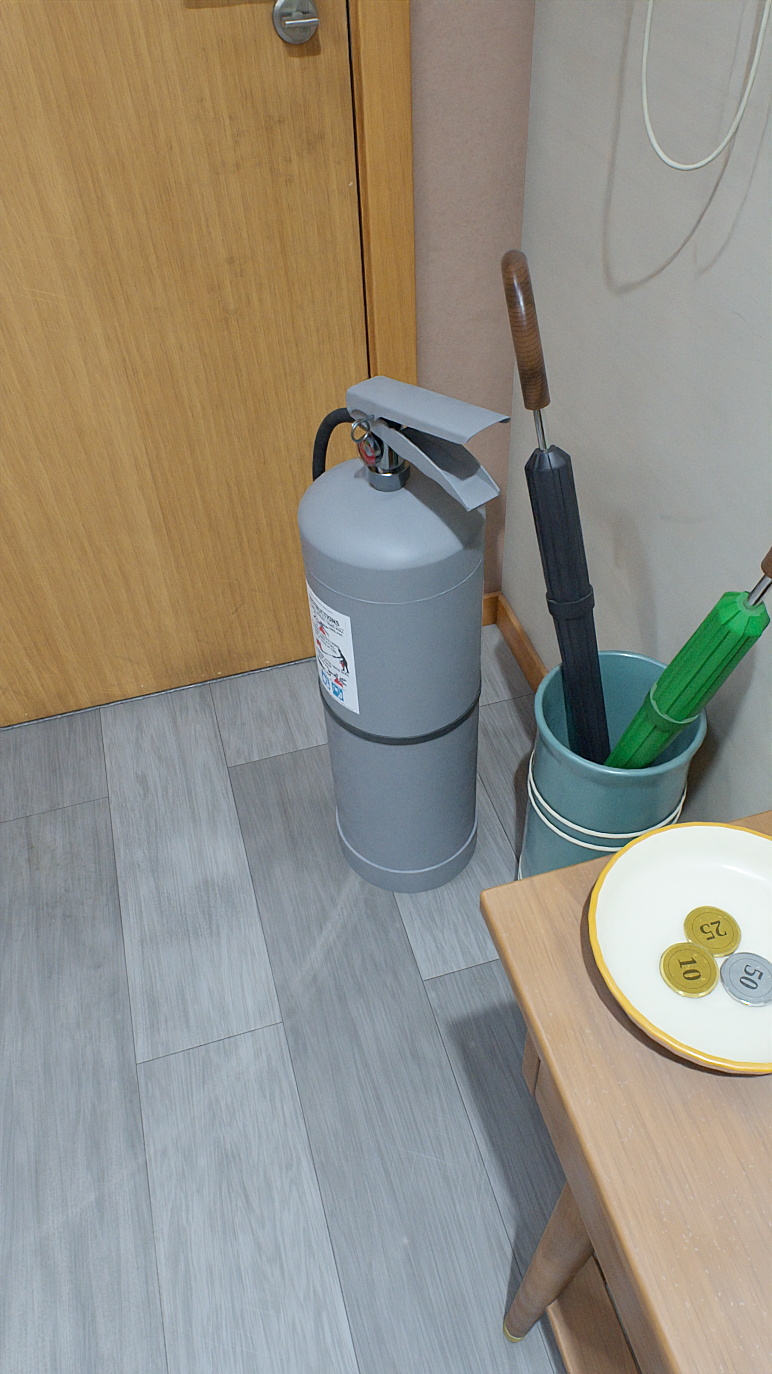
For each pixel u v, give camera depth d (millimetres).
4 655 1512
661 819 1037
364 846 1329
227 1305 1028
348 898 1369
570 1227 625
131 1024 1250
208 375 1288
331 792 1502
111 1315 1025
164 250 1162
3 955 1327
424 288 1286
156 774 1540
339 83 1091
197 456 1366
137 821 1477
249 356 1285
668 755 1106
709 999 403
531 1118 1150
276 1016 1250
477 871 1392
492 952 1302
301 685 1667
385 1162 1121
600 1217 455
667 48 865
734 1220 352
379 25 1048
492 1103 1163
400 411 874
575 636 994
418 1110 1161
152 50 1020
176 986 1285
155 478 1372
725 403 904
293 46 1054
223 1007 1262
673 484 1034
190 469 1378
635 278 1013
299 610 1620
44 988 1290
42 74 1008
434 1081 1184
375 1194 1098
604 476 1196
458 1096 1171
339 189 1170
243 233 1174
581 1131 376
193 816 1480
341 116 1115
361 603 990
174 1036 1237
